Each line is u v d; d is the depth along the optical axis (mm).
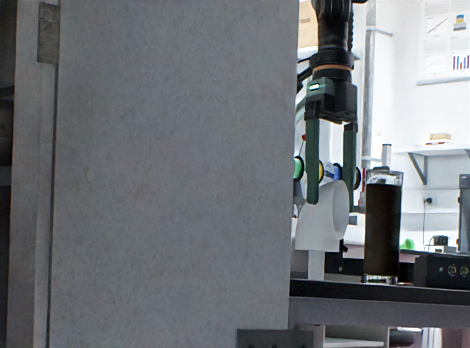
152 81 1349
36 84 1252
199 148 1406
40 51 1240
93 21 1285
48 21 1245
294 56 1514
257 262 1486
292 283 1544
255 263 1483
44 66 1245
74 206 1281
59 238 1269
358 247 4125
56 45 1254
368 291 1644
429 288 1747
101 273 1312
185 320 1405
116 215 1323
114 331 1330
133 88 1330
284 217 1516
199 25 1395
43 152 1251
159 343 1378
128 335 1344
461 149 7946
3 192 1487
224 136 1434
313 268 1699
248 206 1469
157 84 1355
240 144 1454
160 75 1357
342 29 1694
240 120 1451
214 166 1425
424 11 8487
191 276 1408
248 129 1462
